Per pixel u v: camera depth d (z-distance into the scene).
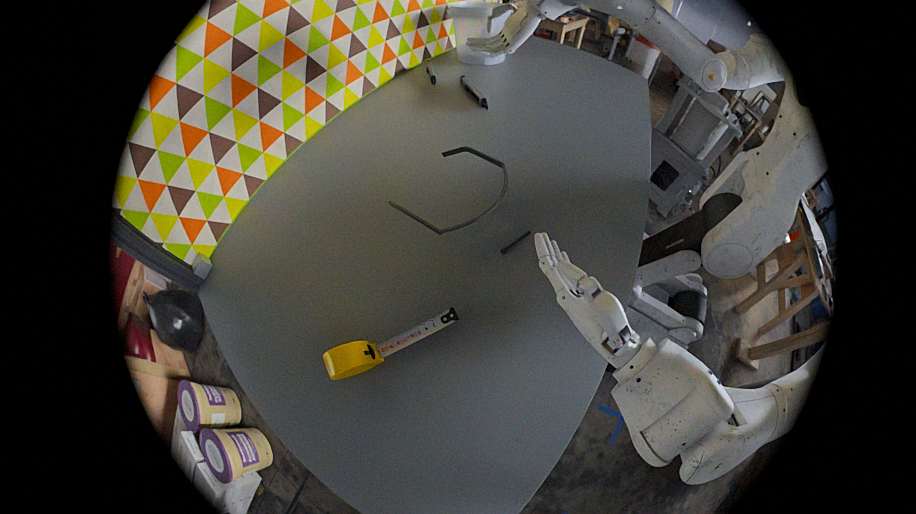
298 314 0.280
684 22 2.648
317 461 0.189
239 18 0.129
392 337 0.265
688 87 0.704
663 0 0.923
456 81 0.547
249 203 0.376
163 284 0.992
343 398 0.235
